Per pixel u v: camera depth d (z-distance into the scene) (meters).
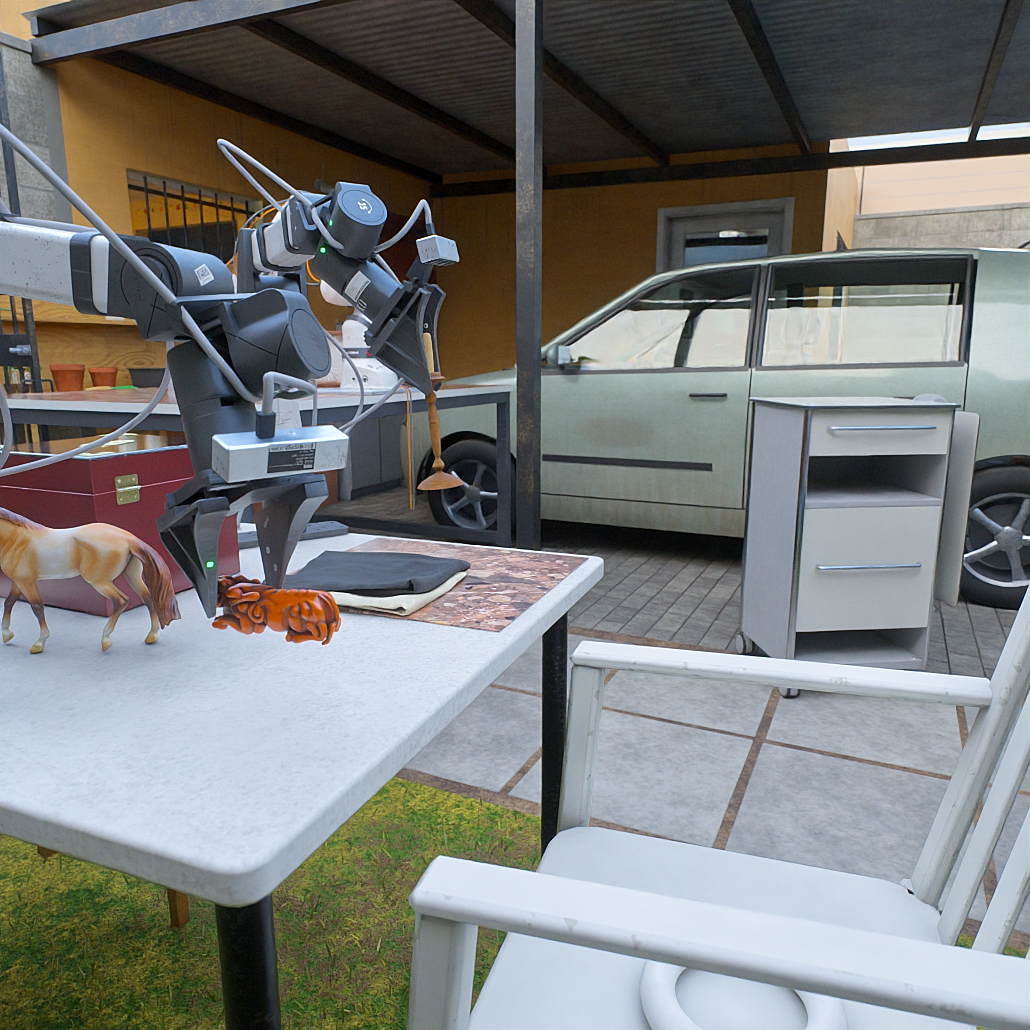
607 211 6.129
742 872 0.862
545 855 0.895
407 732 0.616
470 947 0.521
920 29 3.533
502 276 6.620
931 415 2.178
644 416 3.656
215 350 0.562
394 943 1.370
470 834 1.682
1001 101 4.488
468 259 6.730
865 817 1.738
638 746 2.058
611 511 3.844
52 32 3.620
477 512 4.182
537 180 2.691
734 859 0.885
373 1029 1.194
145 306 0.572
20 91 3.603
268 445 0.519
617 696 2.362
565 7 3.388
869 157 5.229
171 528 0.596
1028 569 3.177
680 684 2.447
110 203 4.058
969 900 0.729
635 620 3.052
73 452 0.815
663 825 1.710
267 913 0.531
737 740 2.088
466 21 3.534
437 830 1.697
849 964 0.430
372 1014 1.222
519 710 2.269
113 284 0.581
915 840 1.655
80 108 3.869
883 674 0.818
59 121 3.781
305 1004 1.241
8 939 1.371
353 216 0.862
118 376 4.162
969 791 0.776
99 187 3.996
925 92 4.339
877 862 1.583
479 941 1.374
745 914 0.471
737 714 2.240
